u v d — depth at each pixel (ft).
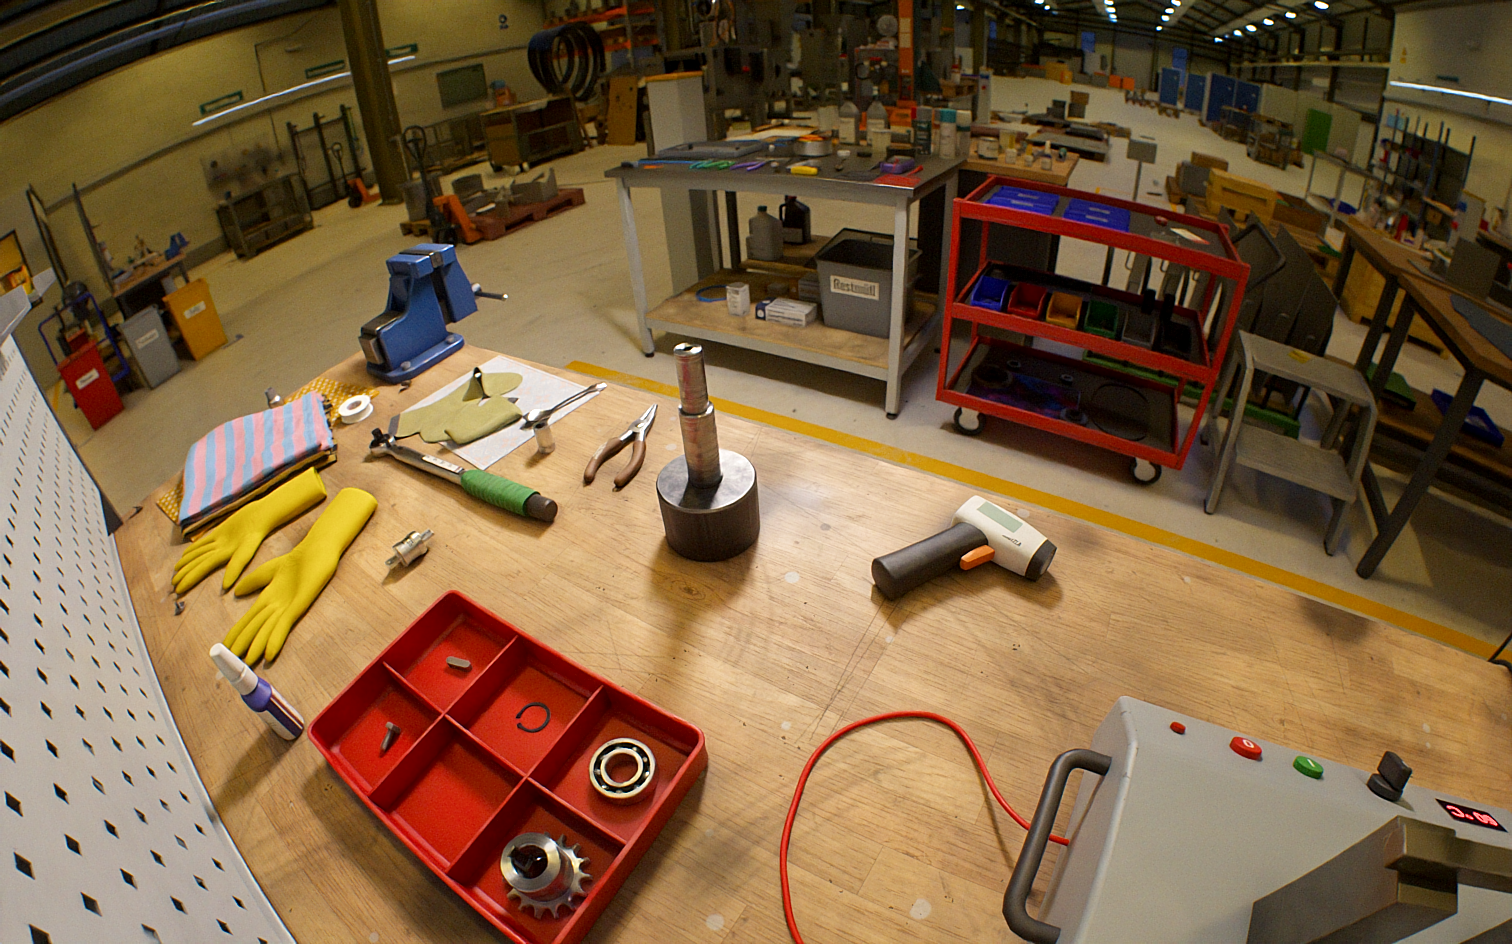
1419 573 4.645
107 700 0.893
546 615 1.862
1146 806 0.889
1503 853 0.298
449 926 1.092
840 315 7.919
